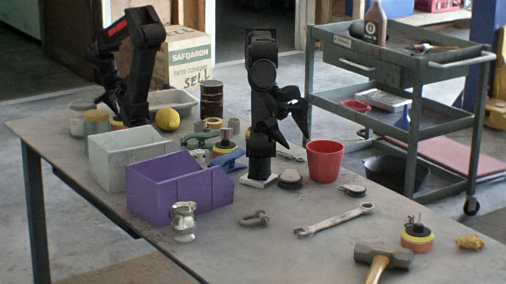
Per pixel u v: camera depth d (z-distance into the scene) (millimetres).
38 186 2844
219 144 2519
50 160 2494
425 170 4099
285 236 2056
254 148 2278
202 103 2818
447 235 2068
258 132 2313
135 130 2413
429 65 3577
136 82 2468
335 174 2358
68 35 6256
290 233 2072
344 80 6227
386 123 3810
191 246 2002
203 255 1961
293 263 1931
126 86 2605
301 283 1847
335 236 2059
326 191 2309
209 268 1904
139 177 2102
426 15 6993
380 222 2134
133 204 2156
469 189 4036
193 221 2008
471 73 5413
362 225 2117
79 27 6046
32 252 2940
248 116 5443
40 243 2914
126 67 6048
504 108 5193
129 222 2120
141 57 2418
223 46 7108
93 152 2327
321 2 7045
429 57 3623
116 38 2512
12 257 3651
